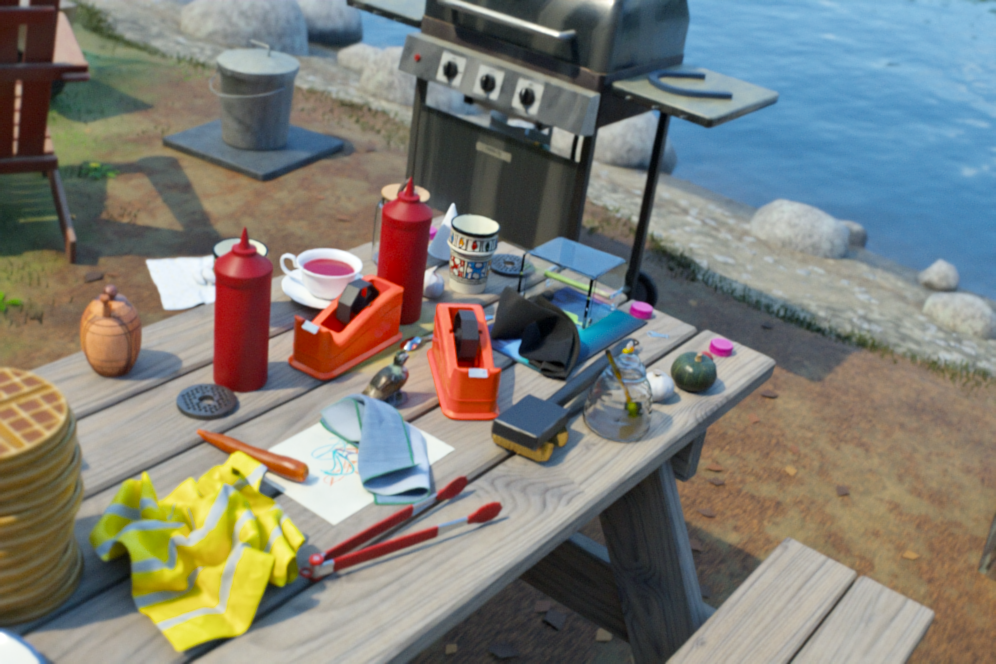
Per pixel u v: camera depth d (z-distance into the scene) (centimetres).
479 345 173.4
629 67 303.5
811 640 181.3
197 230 379.1
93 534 128.4
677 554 182.7
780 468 301.9
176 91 496.7
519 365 182.7
